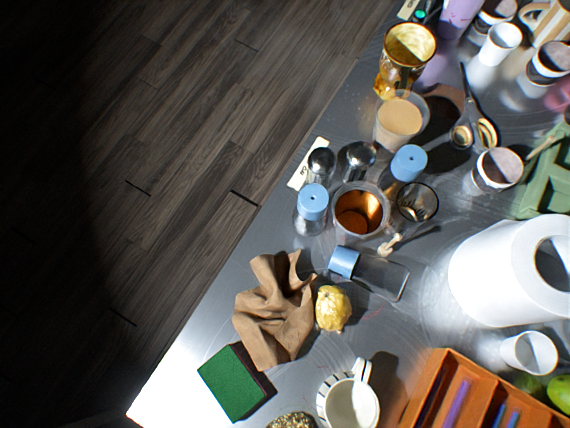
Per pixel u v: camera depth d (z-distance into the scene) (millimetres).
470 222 783
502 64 888
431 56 745
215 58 1931
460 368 701
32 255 1655
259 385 678
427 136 839
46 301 1599
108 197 1726
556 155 778
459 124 831
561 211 783
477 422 631
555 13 818
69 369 1523
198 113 1843
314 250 770
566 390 640
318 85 1880
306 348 717
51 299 1601
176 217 1696
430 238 774
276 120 1828
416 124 720
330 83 1882
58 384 1508
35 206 1718
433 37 759
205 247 1656
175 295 1600
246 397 665
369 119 852
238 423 683
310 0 2027
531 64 838
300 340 679
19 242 1671
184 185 1739
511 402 685
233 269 760
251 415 686
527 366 697
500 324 688
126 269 1633
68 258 1649
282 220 788
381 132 720
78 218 1700
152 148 1793
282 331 665
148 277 1622
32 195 1733
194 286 1610
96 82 1897
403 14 931
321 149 722
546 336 660
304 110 1842
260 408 689
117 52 1946
